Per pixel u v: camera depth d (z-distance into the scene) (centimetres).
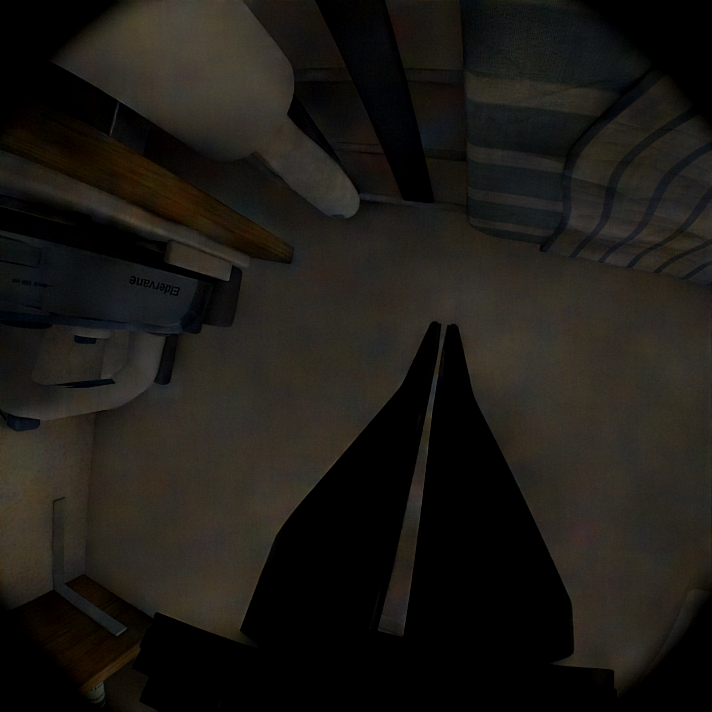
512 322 36.0
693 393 31.3
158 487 48.8
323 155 19.0
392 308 39.4
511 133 15.3
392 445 7.8
